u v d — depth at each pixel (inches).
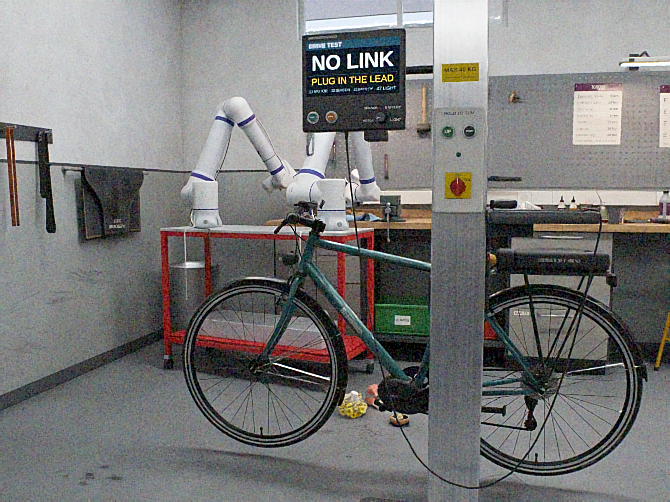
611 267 127.90
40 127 119.00
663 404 112.88
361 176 140.03
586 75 146.09
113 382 128.52
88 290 135.72
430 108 156.84
